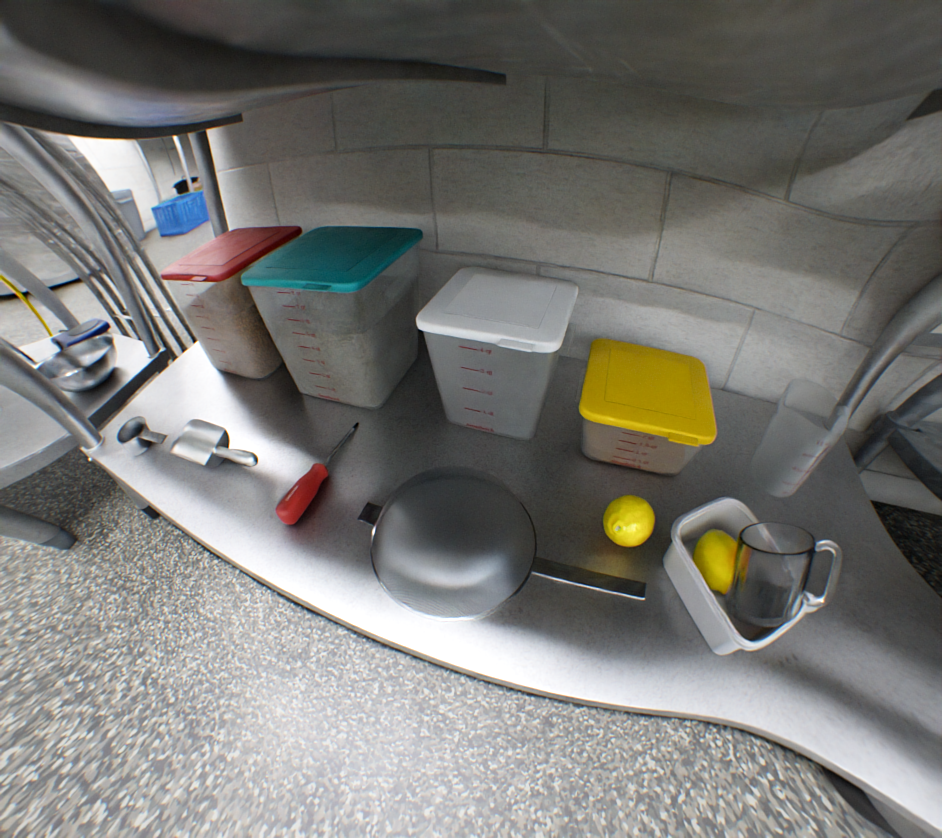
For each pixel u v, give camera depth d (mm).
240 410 659
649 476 549
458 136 599
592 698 335
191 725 455
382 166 674
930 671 322
